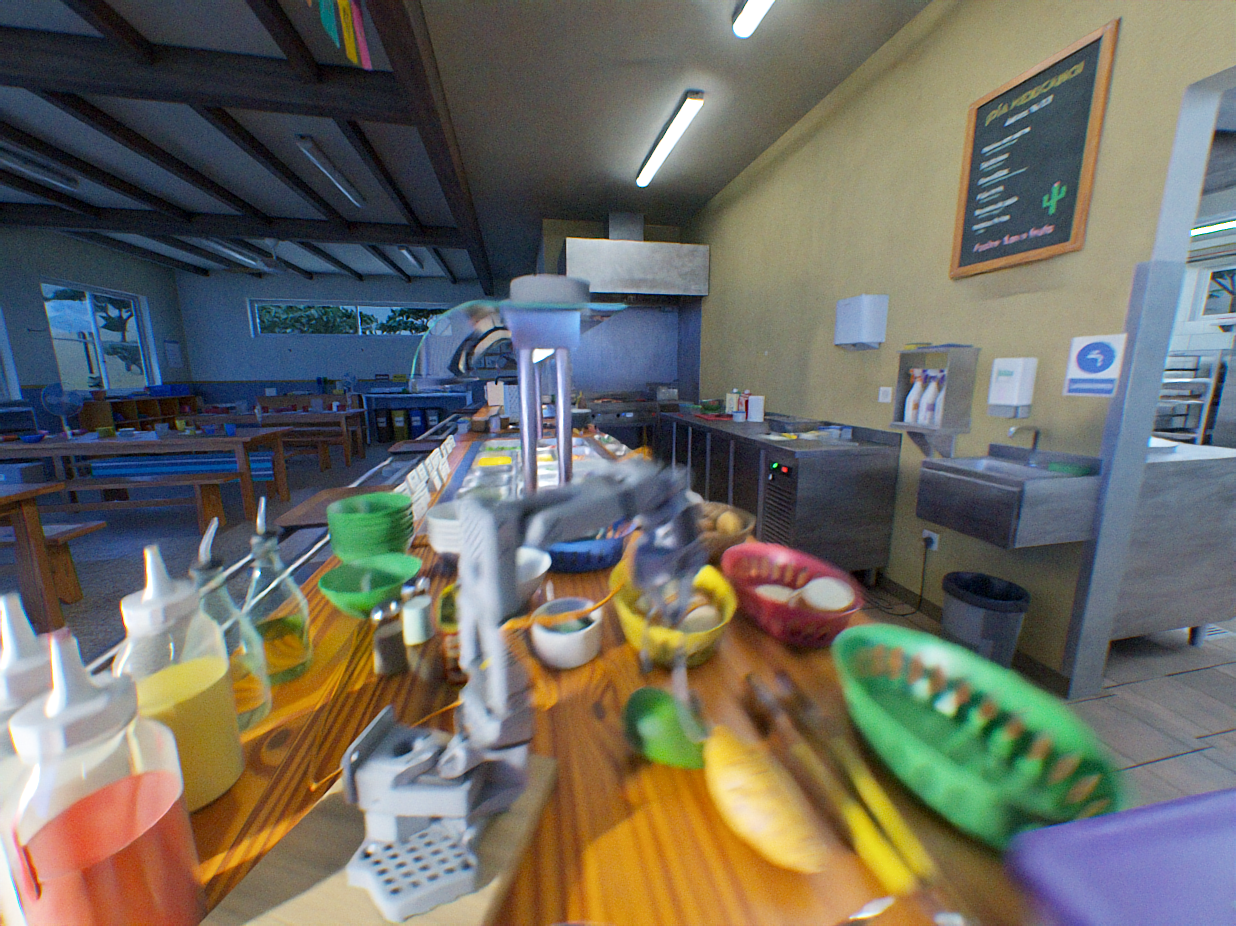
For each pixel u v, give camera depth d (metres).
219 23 2.257
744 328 4.055
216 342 7.733
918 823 0.357
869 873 0.322
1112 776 0.330
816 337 3.090
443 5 2.157
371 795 0.309
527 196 4.503
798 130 3.184
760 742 0.436
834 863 0.329
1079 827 0.264
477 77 2.684
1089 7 1.580
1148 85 1.444
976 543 2.058
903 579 2.464
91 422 5.748
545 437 2.497
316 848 0.325
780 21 2.272
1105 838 0.258
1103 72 1.533
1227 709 1.673
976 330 2.016
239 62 2.471
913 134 2.286
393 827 0.311
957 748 0.424
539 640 0.553
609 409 5.090
